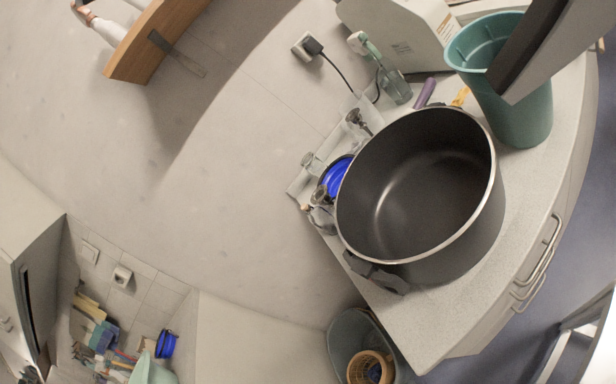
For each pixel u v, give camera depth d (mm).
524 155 217
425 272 216
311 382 694
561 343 255
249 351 678
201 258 746
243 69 566
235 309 831
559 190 157
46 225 432
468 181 277
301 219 788
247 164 671
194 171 636
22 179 420
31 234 361
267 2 502
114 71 312
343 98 668
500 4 223
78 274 622
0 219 273
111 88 475
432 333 222
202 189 662
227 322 740
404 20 380
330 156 702
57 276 592
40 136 427
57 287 606
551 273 466
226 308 802
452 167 313
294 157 701
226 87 574
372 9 414
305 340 925
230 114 605
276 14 523
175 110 558
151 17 293
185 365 480
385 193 406
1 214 283
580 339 224
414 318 255
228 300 846
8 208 317
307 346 892
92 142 509
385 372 621
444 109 260
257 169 685
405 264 208
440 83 445
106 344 695
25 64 307
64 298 632
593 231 340
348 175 375
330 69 624
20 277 298
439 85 445
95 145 515
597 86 282
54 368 772
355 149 595
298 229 800
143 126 546
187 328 611
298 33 560
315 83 630
